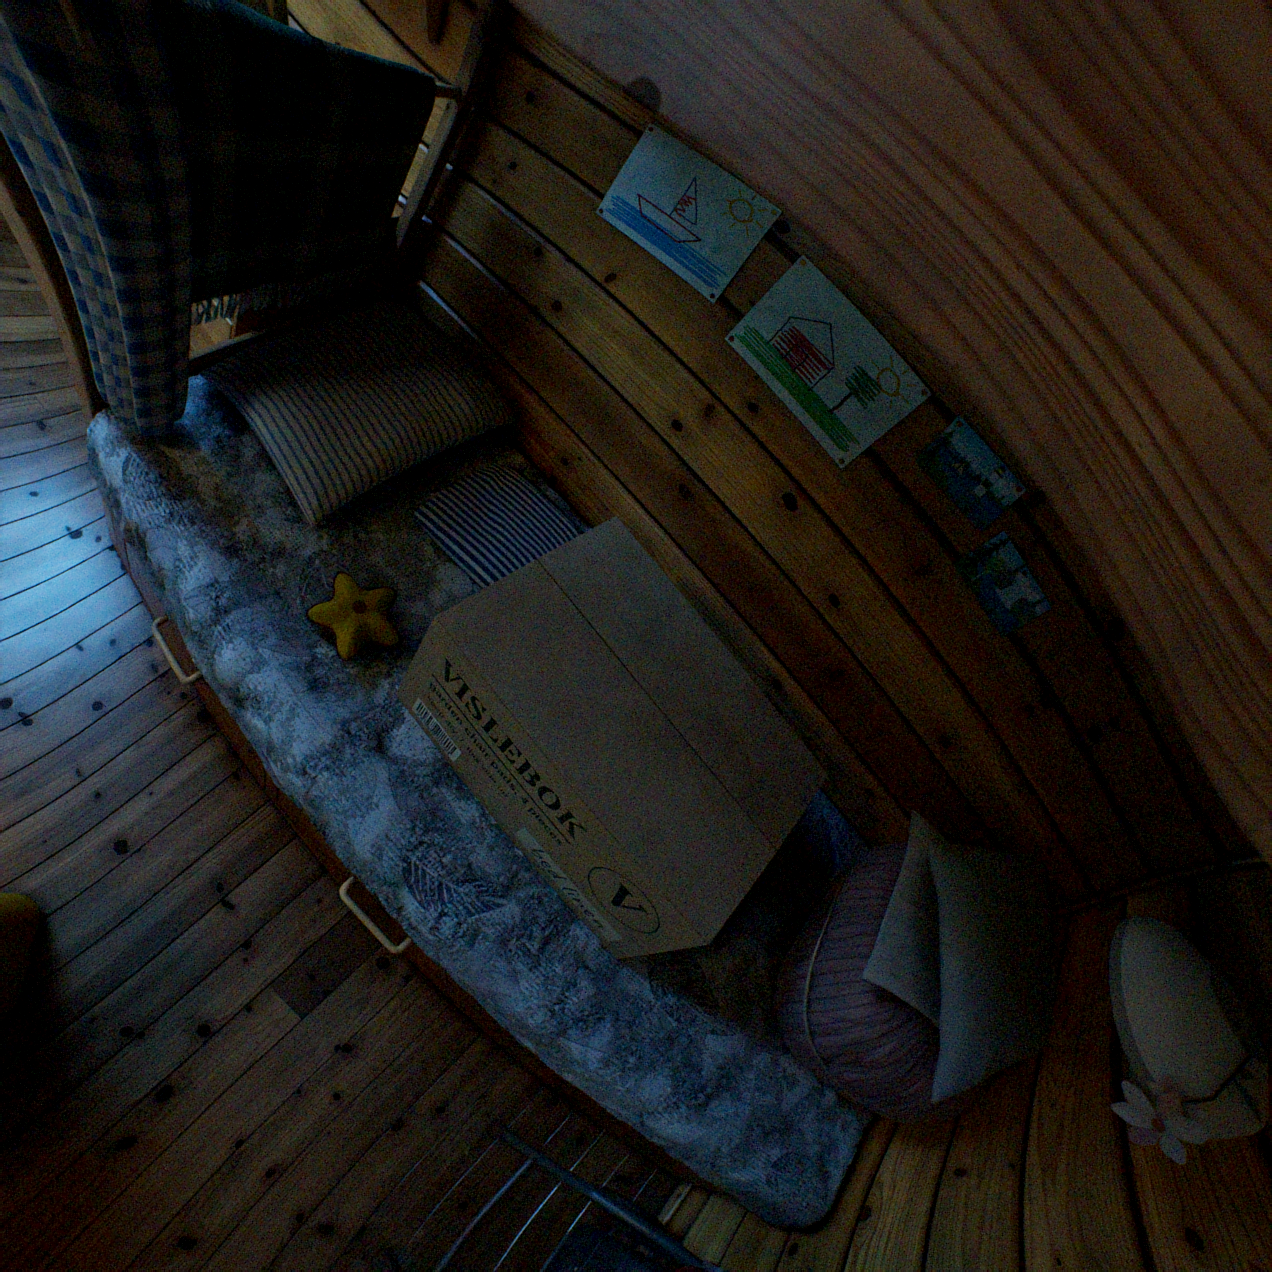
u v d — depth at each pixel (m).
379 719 0.927
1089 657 0.885
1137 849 0.968
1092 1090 0.752
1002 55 0.137
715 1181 0.903
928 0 0.139
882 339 0.846
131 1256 0.756
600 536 0.981
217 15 0.603
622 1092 0.842
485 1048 1.200
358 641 0.925
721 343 0.999
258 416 0.942
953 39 0.140
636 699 0.878
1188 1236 0.596
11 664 0.992
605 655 0.885
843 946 0.877
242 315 1.058
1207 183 0.129
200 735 1.185
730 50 0.171
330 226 0.966
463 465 1.234
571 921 0.943
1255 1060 0.569
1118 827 0.971
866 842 1.386
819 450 1.005
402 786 0.896
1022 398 0.187
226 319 1.076
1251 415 0.144
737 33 0.167
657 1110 0.845
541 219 1.037
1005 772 1.082
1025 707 1.000
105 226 0.553
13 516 1.100
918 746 1.175
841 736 1.279
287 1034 1.005
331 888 1.205
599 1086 0.876
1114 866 1.008
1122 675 0.862
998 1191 0.734
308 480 0.955
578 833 0.818
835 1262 0.807
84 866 0.928
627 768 0.822
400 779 0.900
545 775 0.797
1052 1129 0.750
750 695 0.991
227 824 1.141
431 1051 1.141
